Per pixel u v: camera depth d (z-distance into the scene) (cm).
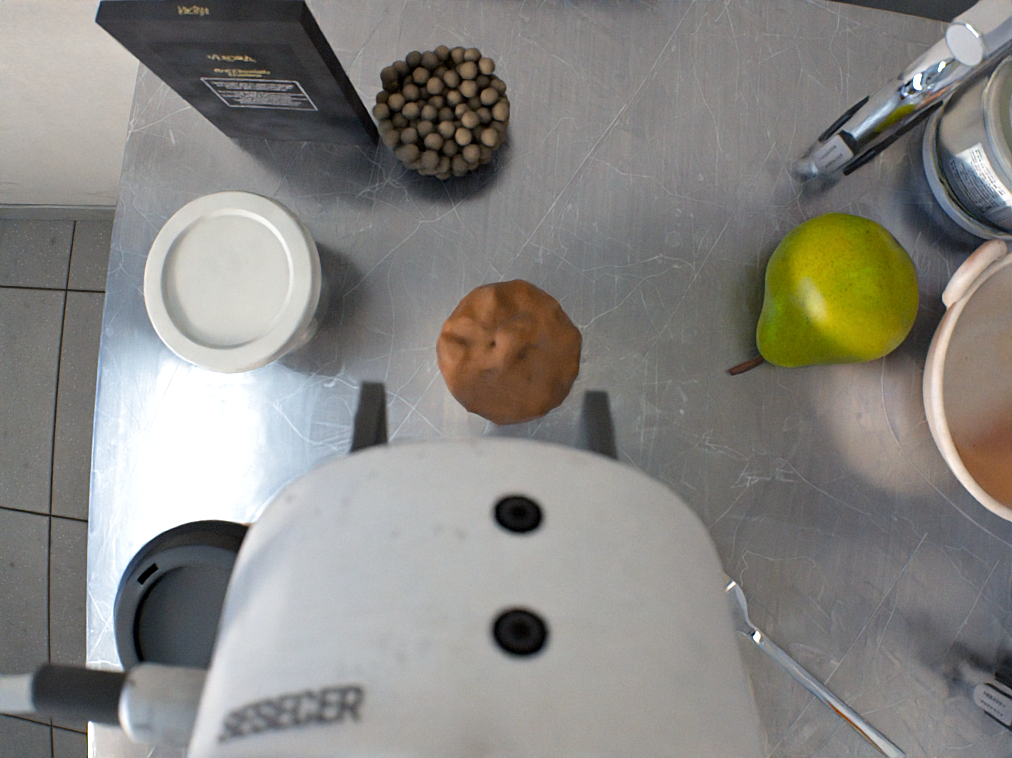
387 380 37.1
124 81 62.7
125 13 24.2
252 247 31.4
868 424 36.5
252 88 30.4
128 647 25.5
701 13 37.0
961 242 36.5
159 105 37.7
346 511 9.8
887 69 36.7
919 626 36.2
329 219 37.3
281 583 9.3
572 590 8.8
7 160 88.6
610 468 10.8
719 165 36.9
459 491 9.8
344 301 37.3
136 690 9.3
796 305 31.4
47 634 123.6
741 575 36.5
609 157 37.0
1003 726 35.9
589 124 37.1
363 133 35.4
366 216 37.3
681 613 9.3
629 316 36.9
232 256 31.5
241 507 37.2
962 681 36.1
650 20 37.1
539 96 37.2
